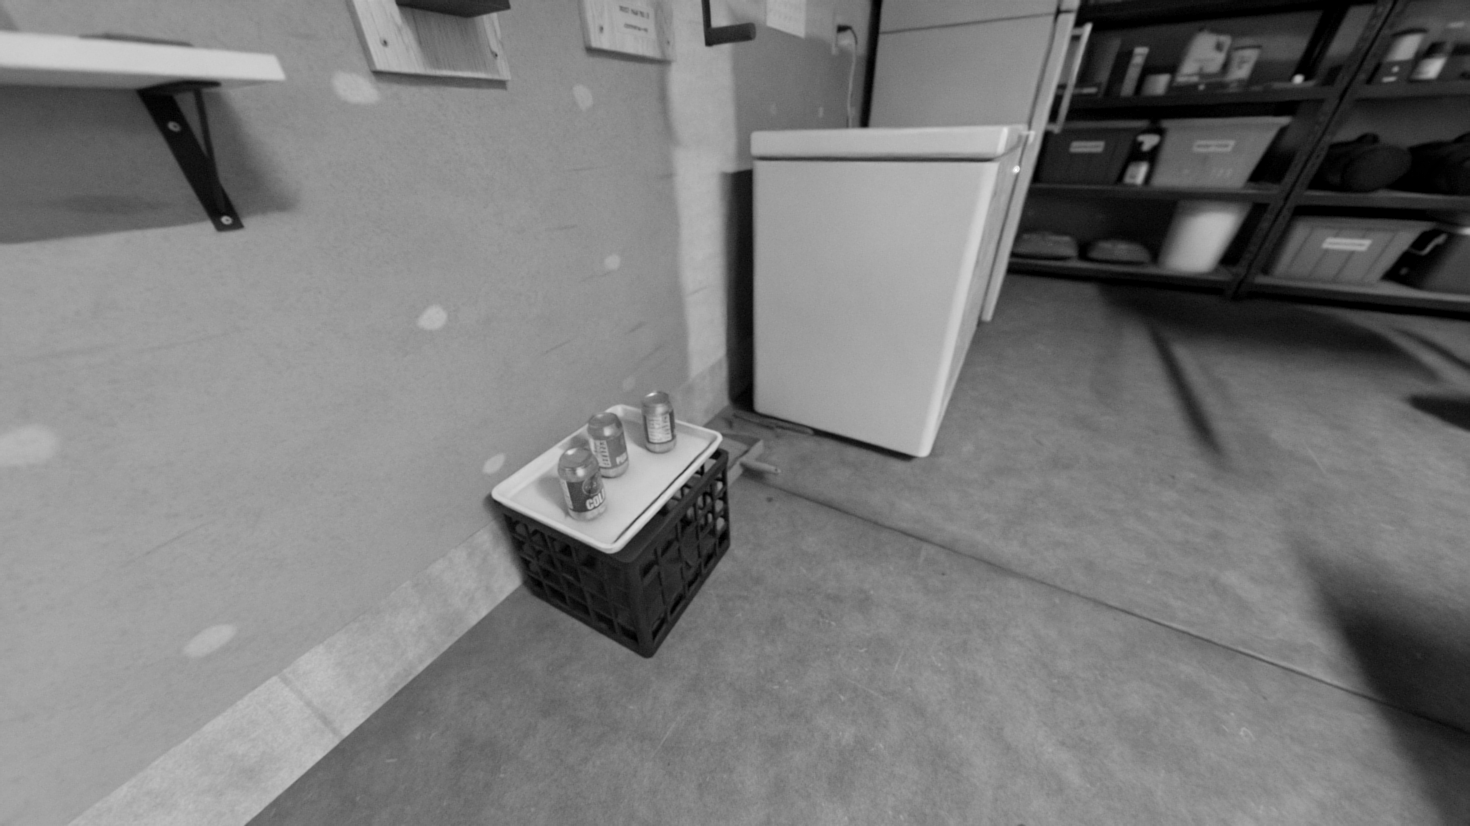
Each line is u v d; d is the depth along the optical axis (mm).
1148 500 1219
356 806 697
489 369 845
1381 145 2087
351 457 687
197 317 520
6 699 471
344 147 594
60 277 439
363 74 593
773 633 921
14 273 418
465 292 773
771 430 1514
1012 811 675
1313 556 1052
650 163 1068
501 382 872
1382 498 1206
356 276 638
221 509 577
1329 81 2317
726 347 1590
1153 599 967
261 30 510
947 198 1005
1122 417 1562
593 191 948
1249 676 830
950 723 776
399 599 801
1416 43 1940
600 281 1024
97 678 521
